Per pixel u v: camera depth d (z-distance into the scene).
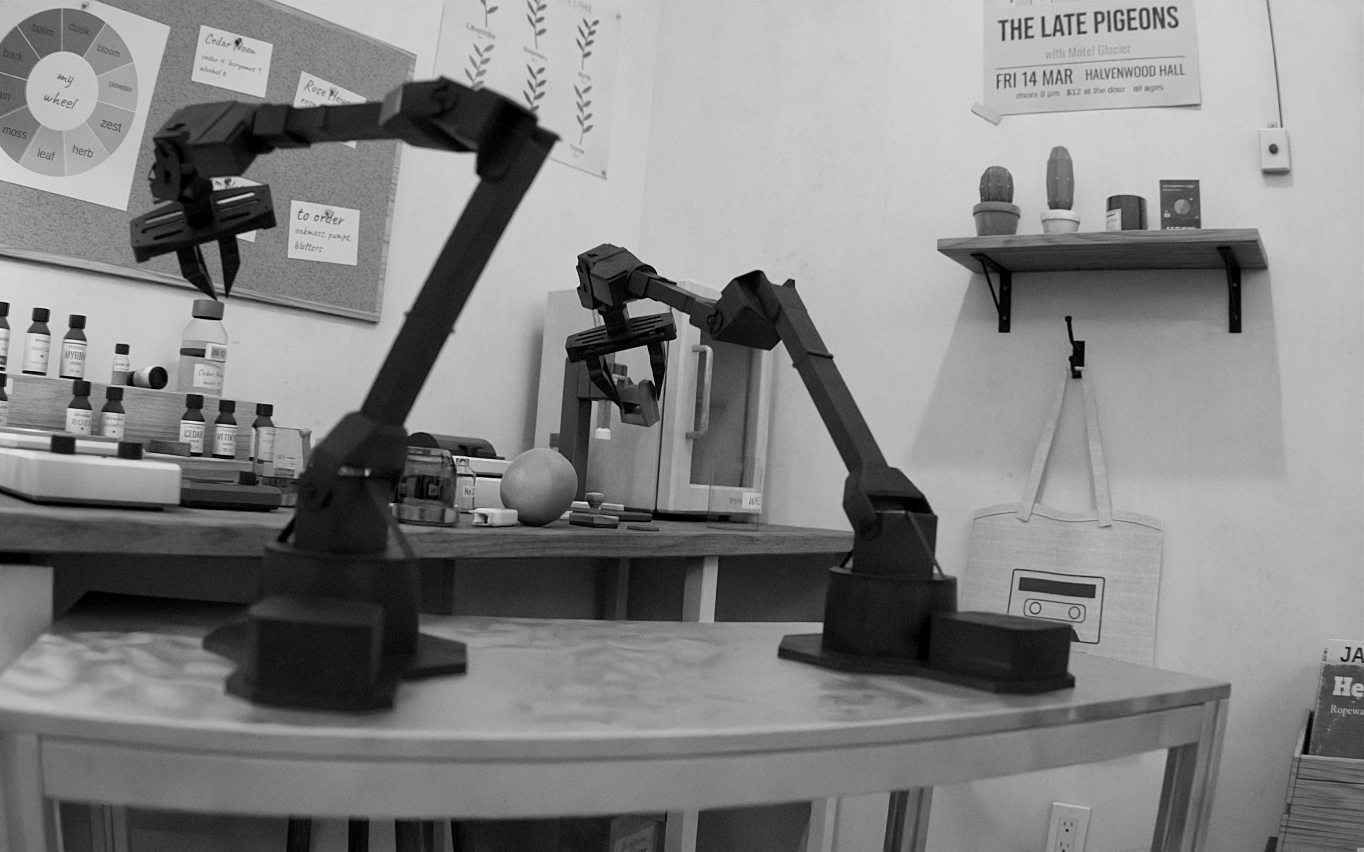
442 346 0.786
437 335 0.771
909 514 0.969
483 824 1.960
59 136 1.230
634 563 2.234
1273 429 1.488
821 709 0.723
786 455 2.034
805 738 0.666
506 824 2.012
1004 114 1.807
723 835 2.041
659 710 0.688
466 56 1.863
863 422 1.046
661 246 2.261
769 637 1.074
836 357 1.985
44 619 0.735
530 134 0.739
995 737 0.735
